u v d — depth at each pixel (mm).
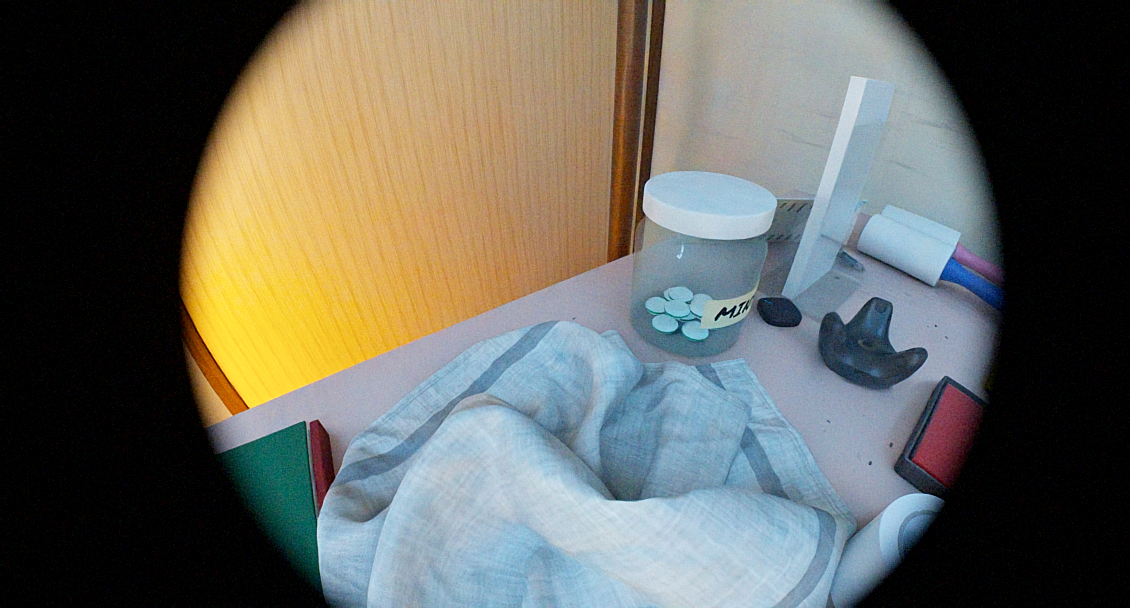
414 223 609
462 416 162
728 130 702
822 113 552
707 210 222
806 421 234
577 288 361
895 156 489
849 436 222
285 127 428
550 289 359
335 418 228
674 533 123
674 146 823
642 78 520
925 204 476
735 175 727
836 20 477
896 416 233
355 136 491
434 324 728
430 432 222
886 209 438
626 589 150
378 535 142
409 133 537
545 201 758
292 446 187
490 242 722
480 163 633
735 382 261
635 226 974
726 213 218
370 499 174
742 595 124
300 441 190
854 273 394
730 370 271
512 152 661
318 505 164
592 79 689
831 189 279
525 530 171
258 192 441
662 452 194
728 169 734
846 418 234
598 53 669
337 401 240
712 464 187
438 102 542
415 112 528
